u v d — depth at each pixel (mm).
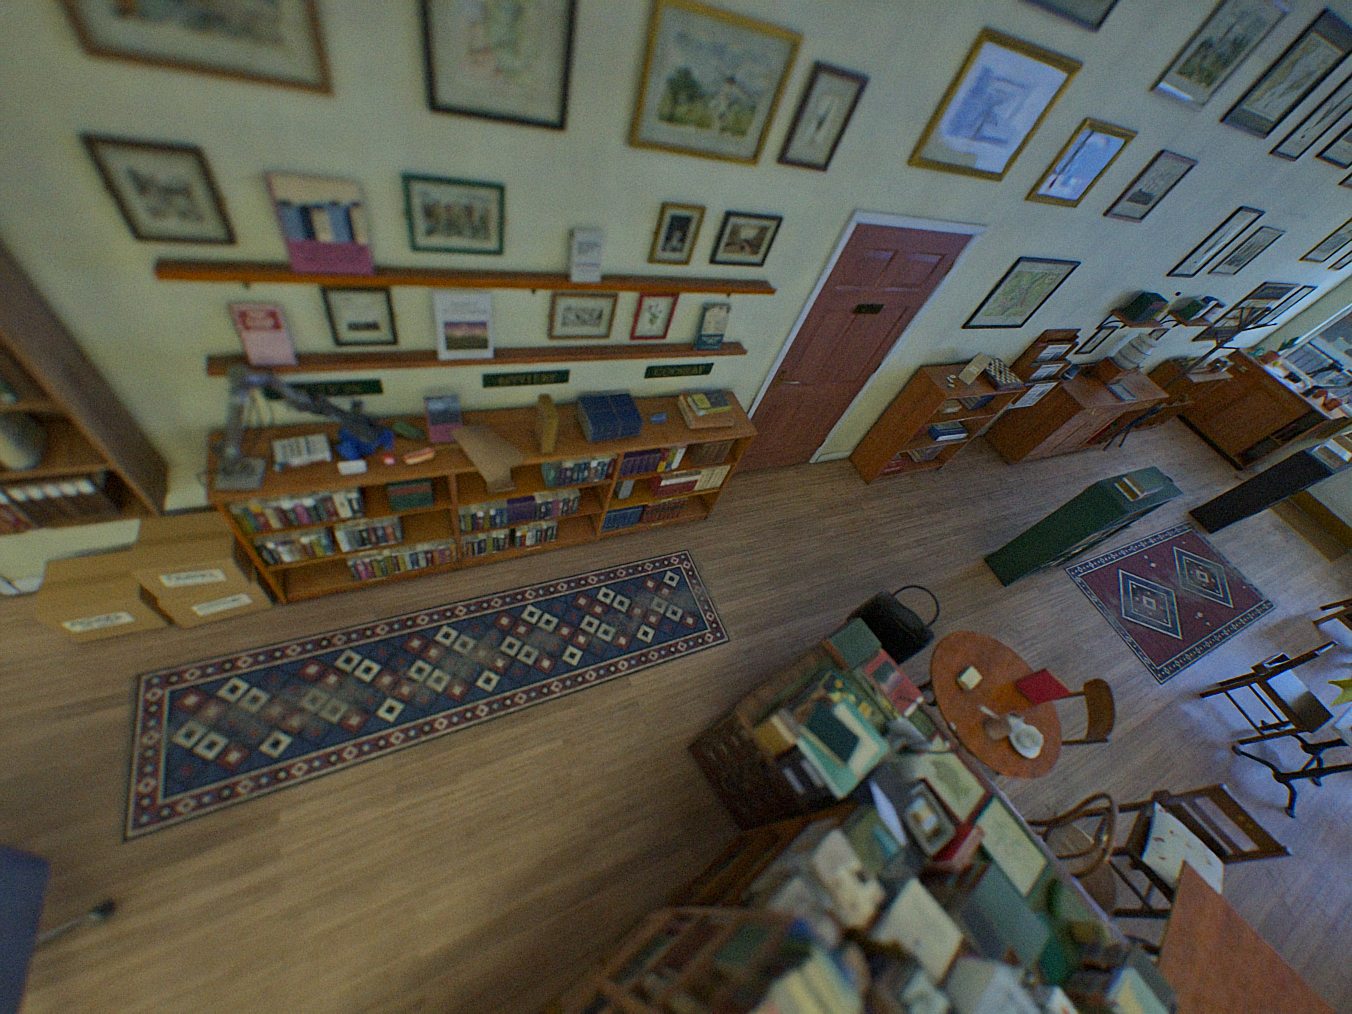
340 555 2577
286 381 2116
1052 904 2158
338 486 2178
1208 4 2363
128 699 2321
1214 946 2312
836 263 2771
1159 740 3874
